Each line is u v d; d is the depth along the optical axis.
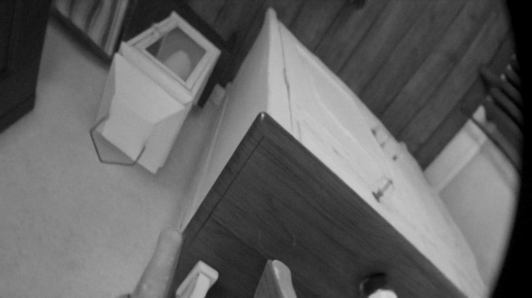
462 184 1.158
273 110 0.379
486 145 1.110
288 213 0.333
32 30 0.480
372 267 0.353
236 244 0.366
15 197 0.470
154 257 0.110
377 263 0.349
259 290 0.137
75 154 0.623
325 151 0.401
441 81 1.197
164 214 0.688
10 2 0.399
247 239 0.359
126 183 0.671
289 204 0.327
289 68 0.626
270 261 0.136
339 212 0.322
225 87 1.343
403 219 0.468
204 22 1.046
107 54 0.837
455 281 0.462
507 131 0.879
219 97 1.271
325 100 0.687
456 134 1.287
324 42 1.212
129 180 0.683
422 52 1.161
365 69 1.232
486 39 1.083
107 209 0.594
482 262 0.903
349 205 0.321
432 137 1.313
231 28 1.242
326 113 0.580
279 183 0.317
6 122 0.523
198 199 0.609
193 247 0.380
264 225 0.346
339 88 0.993
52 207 0.512
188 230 0.377
